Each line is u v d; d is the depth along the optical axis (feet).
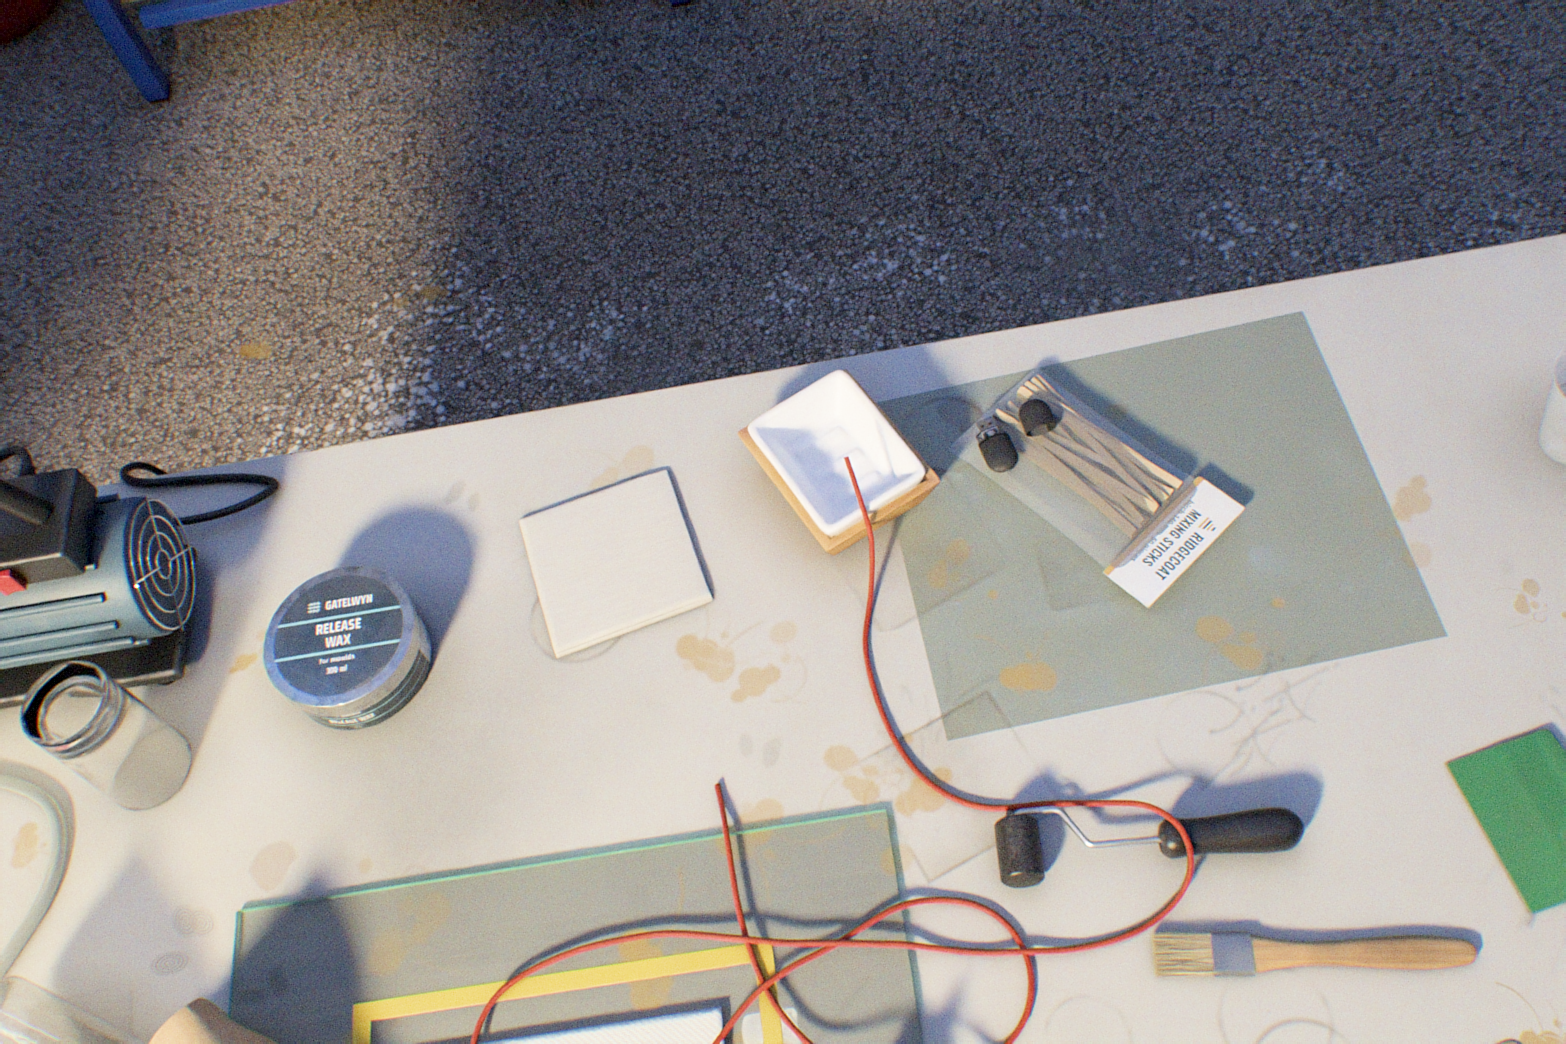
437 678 3.557
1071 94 8.088
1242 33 8.154
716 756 3.366
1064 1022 2.983
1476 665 3.247
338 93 8.840
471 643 3.593
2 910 3.398
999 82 8.201
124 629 3.408
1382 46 7.977
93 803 3.506
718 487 3.729
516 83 8.688
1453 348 3.660
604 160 8.285
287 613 3.513
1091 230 7.598
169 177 8.661
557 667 3.531
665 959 3.125
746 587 3.575
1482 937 2.964
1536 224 7.266
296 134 8.708
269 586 3.750
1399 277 3.786
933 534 3.582
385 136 8.604
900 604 3.500
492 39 8.907
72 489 3.299
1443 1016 2.900
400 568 3.727
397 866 3.330
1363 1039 2.897
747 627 3.520
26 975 3.312
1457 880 3.025
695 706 3.435
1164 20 8.279
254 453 7.560
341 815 3.410
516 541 3.724
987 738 3.305
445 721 3.497
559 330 7.712
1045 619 3.432
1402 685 3.246
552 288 7.862
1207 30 8.199
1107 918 3.075
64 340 8.119
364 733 3.508
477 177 8.343
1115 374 3.747
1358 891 3.039
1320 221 7.442
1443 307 3.724
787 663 3.460
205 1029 2.936
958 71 8.283
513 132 8.487
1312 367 3.684
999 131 8.019
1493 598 3.320
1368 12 8.114
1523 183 7.401
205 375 7.864
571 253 7.969
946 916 3.119
